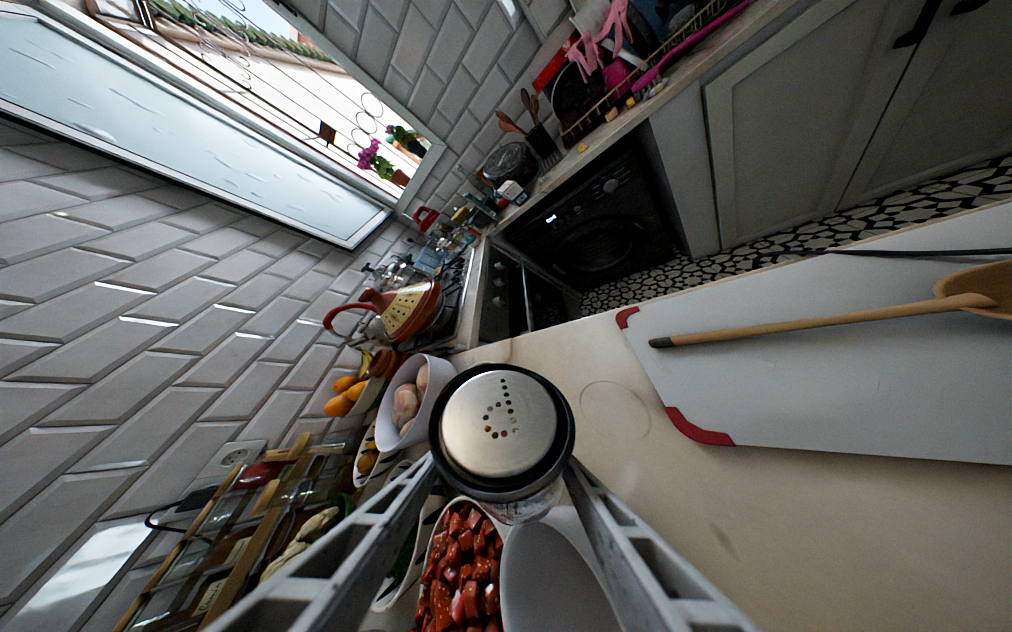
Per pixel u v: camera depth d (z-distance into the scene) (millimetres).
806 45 418
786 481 123
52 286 458
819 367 131
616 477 176
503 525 168
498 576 147
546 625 115
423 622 155
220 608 332
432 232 1191
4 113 498
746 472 134
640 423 184
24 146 533
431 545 202
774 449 131
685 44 463
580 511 54
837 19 390
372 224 1099
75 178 561
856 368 122
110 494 387
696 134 556
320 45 697
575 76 633
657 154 615
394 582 229
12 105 508
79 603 332
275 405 584
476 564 152
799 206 761
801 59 435
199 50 1360
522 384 82
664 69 528
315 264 874
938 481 97
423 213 1339
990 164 605
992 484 90
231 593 343
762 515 122
